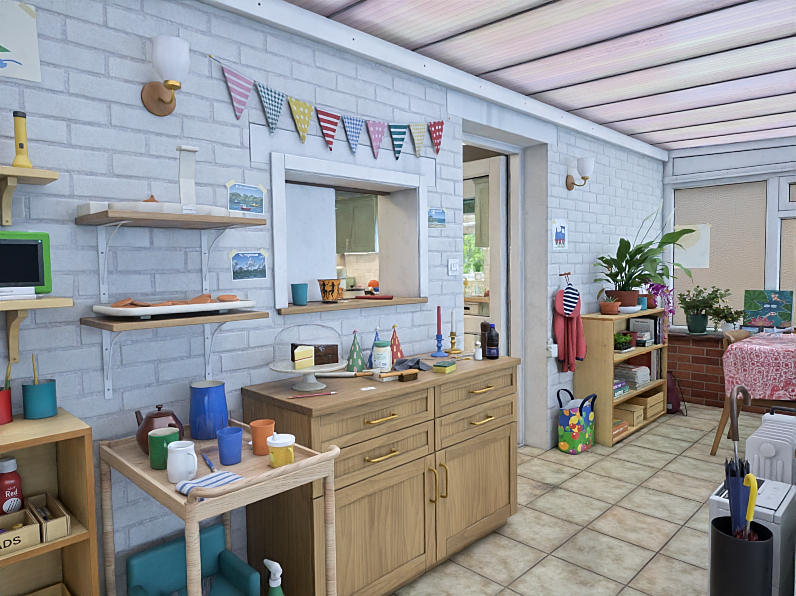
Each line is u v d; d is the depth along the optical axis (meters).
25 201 1.527
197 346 1.893
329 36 2.202
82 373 1.642
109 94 1.670
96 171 1.652
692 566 2.238
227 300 1.698
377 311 2.498
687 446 3.688
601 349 3.711
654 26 2.252
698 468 3.293
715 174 4.696
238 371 2.010
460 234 2.917
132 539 1.757
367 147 2.427
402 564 2.042
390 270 2.821
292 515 1.813
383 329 2.529
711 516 1.794
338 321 2.340
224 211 1.721
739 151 4.580
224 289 1.959
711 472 3.229
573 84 3.038
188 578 1.219
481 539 2.482
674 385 4.486
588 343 3.775
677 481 3.104
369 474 1.898
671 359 4.908
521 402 3.750
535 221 3.628
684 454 3.536
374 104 2.448
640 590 2.080
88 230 1.640
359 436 1.860
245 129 2.001
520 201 3.667
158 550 1.714
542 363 3.645
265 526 1.942
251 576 1.712
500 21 2.213
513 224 3.698
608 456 3.521
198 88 1.869
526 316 3.714
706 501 2.848
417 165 2.662
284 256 2.117
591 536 2.495
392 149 2.540
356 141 2.367
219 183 1.933
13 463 1.459
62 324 1.600
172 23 1.802
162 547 1.727
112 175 1.685
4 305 1.309
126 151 1.711
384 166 2.504
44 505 1.514
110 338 1.693
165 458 1.458
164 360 1.816
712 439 3.825
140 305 1.655
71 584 1.545
